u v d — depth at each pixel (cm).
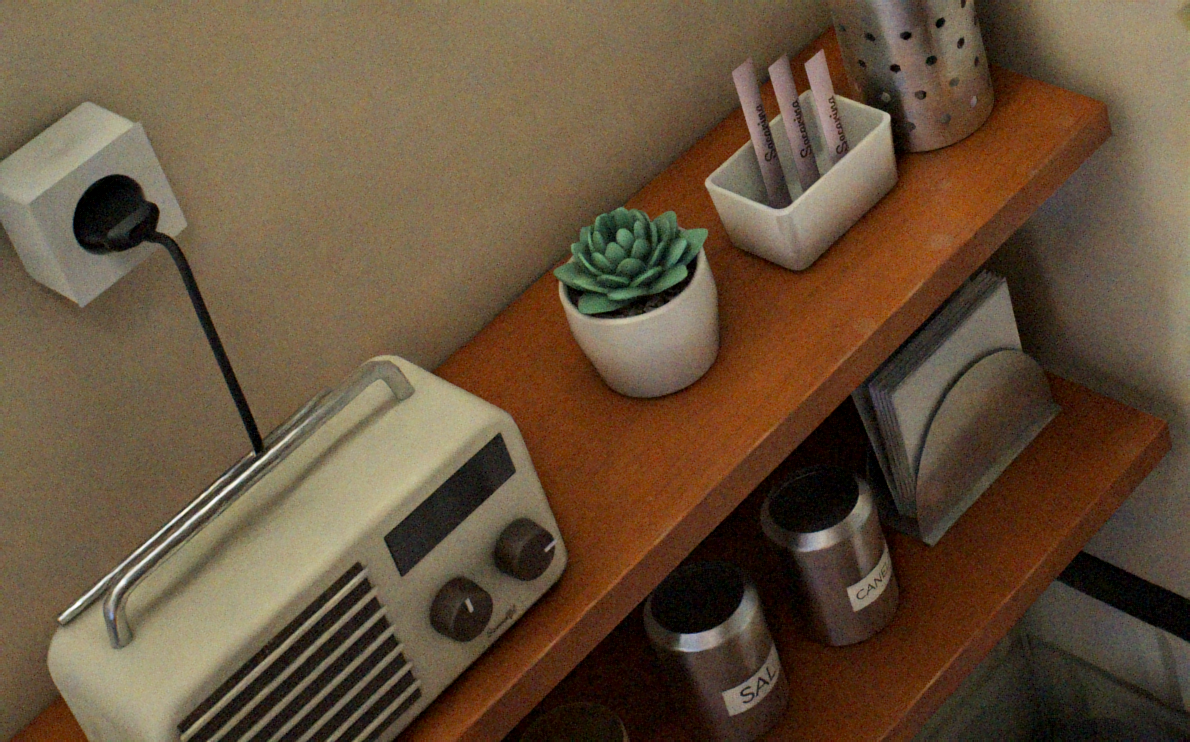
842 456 181.6
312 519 128.3
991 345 174.6
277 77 141.1
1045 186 159.7
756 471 145.8
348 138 145.9
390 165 148.8
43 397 135.2
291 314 146.2
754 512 179.1
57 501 137.6
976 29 160.3
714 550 177.1
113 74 133.2
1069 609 206.1
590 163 160.9
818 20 173.6
